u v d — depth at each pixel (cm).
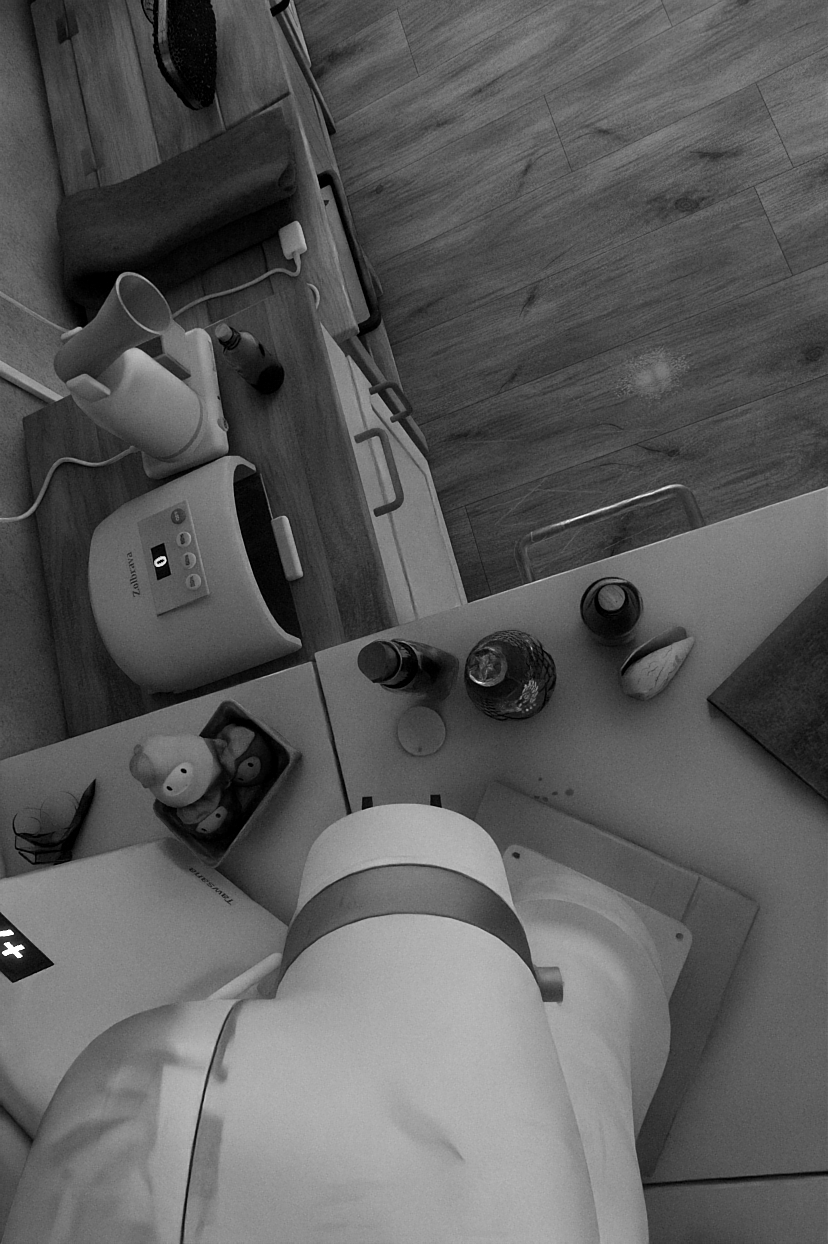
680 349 125.2
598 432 127.9
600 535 125.4
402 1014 15.2
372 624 68.4
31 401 93.1
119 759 61.5
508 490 131.9
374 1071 14.0
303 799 55.5
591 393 129.3
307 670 56.8
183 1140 13.1
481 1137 12.8
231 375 77.7
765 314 121.3
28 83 117.5
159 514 66.6
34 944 37.5
